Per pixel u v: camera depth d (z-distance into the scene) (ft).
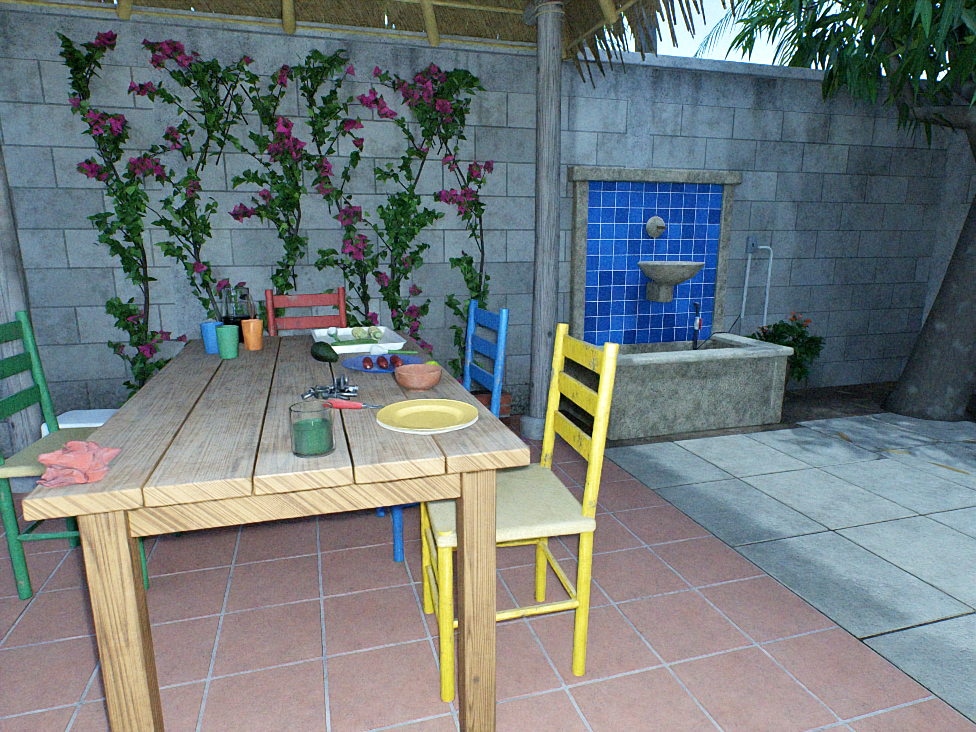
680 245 13.480
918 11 8.419
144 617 3.745
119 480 3.369
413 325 11.646
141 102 10.210
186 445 3.935
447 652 4.956
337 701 5.068
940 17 10.613
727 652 5.658
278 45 10.608
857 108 14.242
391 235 11.347
